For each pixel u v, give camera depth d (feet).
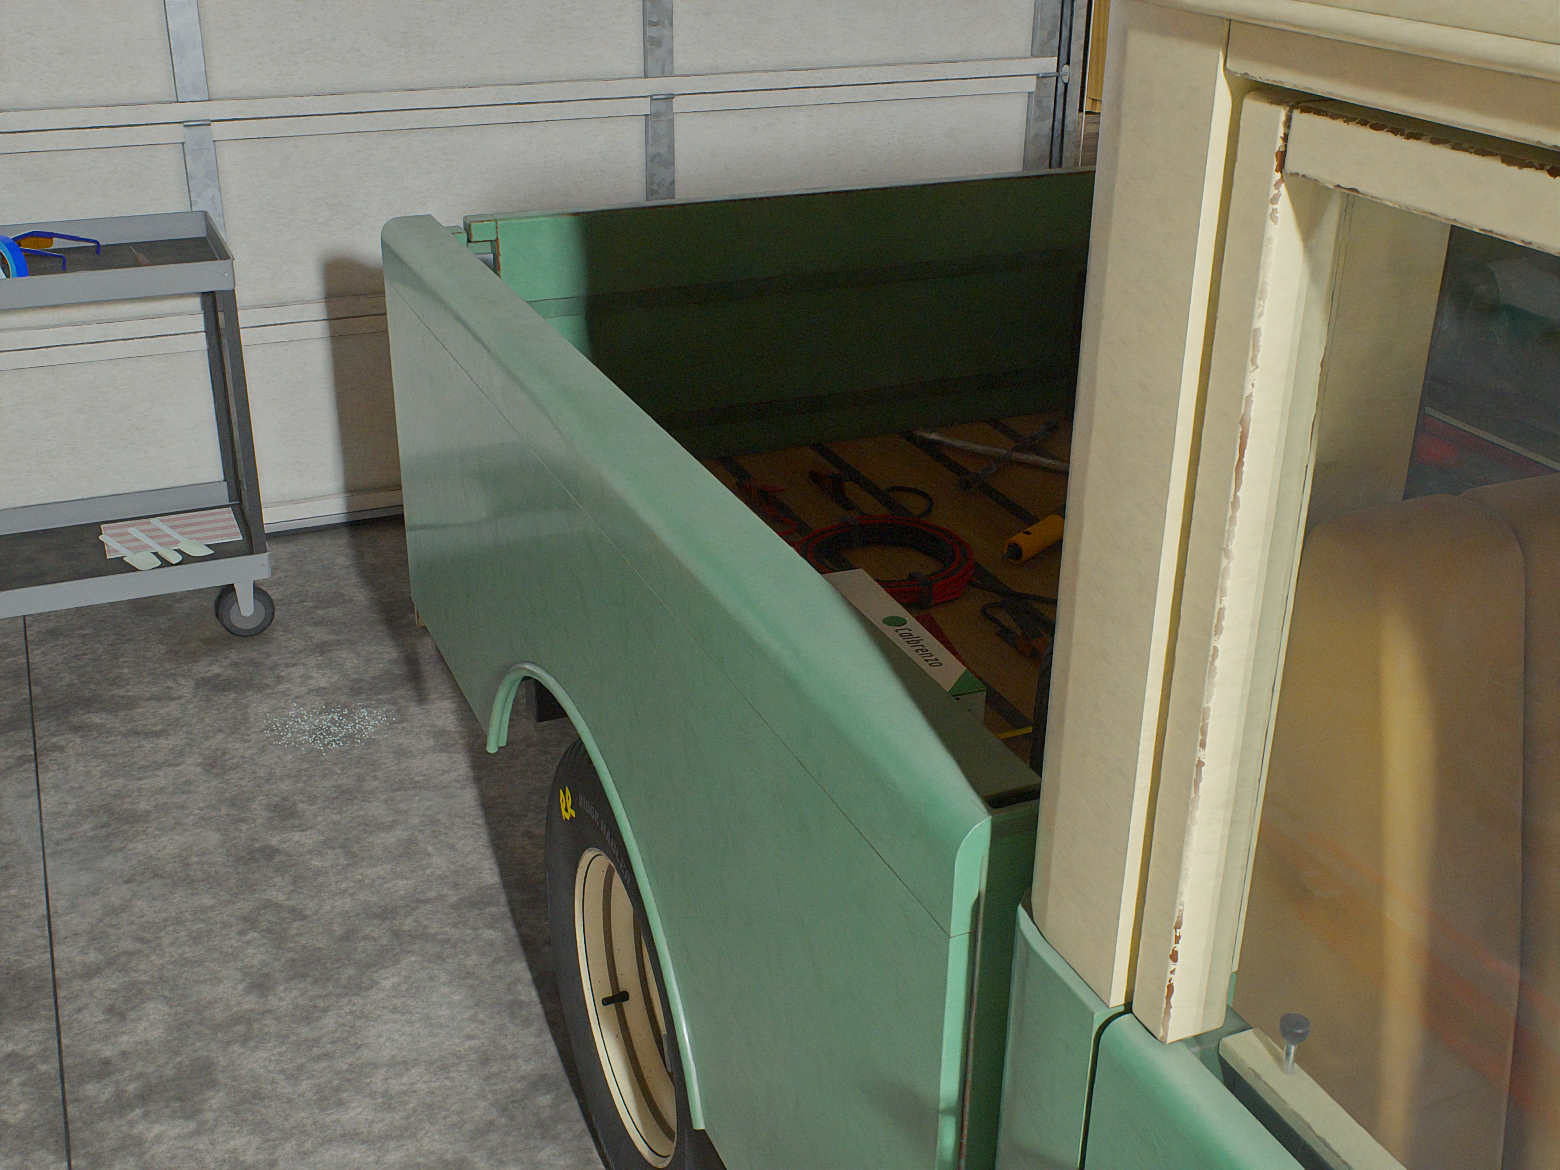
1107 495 2.995
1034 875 3.525
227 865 10.200
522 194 14.363
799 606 4.630
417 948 9.497
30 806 10.757
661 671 5.460
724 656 4.881
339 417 14.488
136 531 13.265
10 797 10.849
